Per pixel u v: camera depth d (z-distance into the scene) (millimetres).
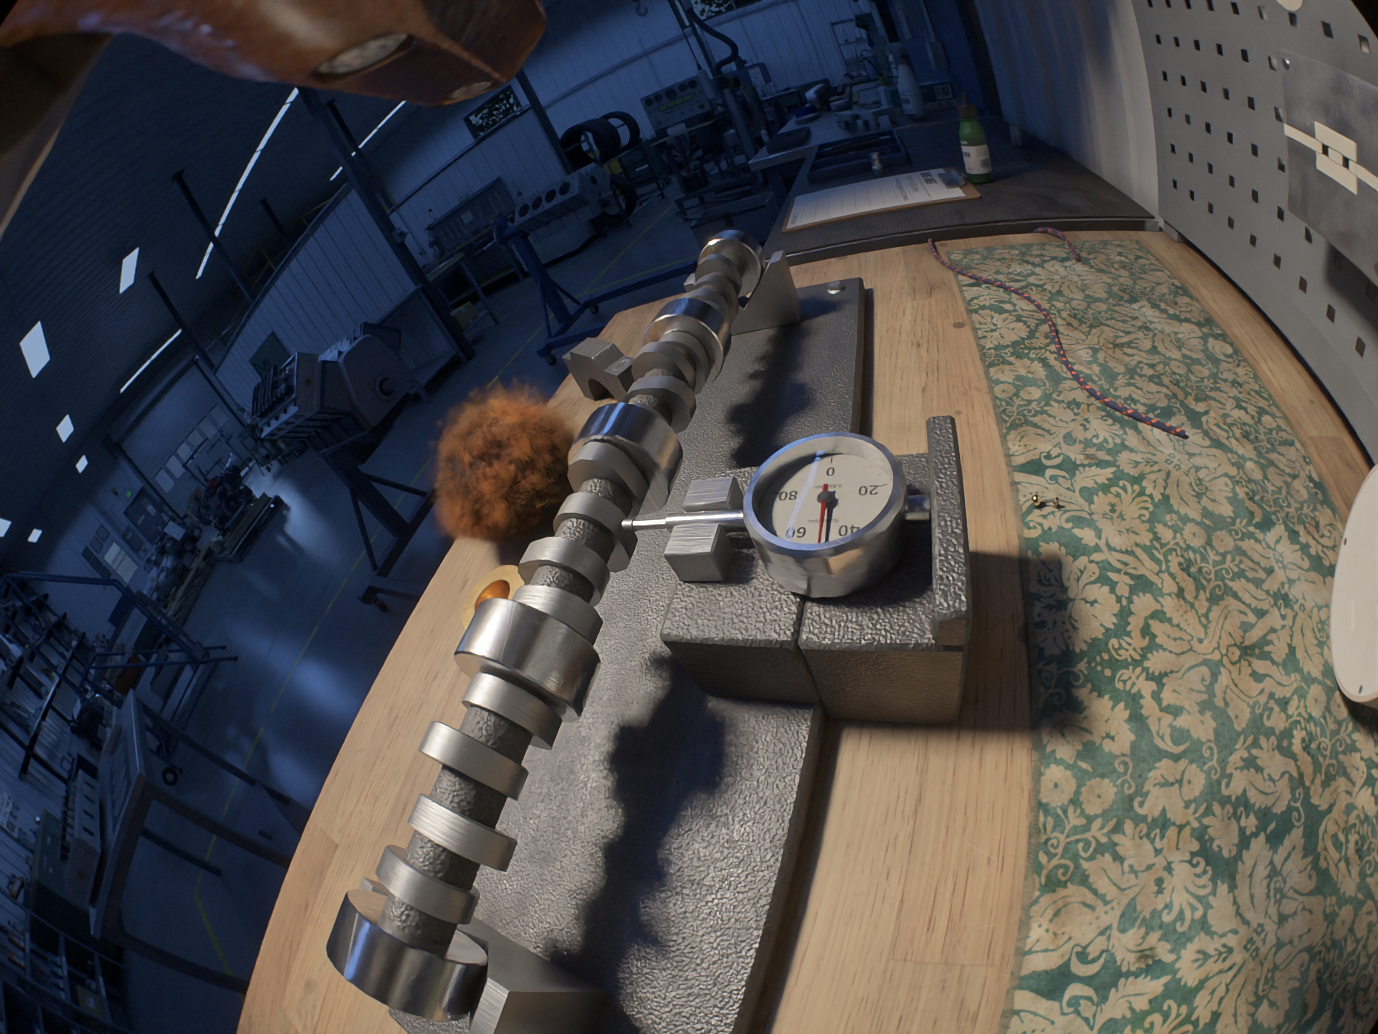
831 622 165
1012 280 367
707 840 177
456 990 107
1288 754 87
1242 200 169
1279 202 124
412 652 357
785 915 158
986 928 124
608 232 6364
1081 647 172
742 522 192
